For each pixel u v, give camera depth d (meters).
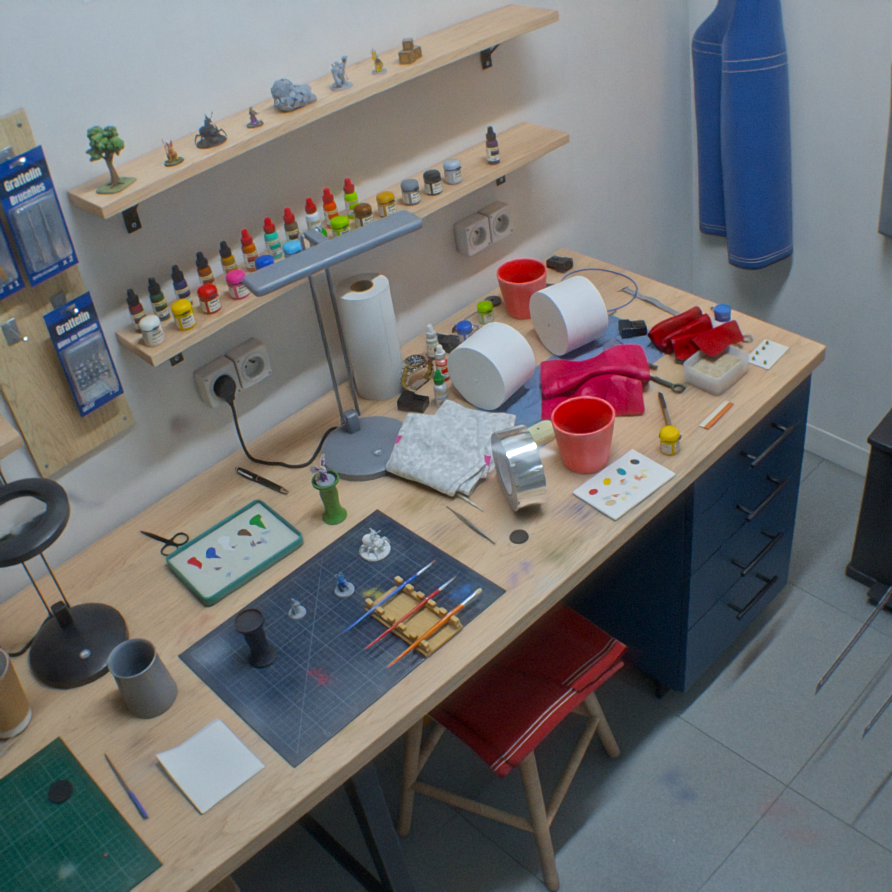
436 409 1.911
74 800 1.317
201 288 1.605
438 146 1.961
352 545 1.649
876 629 2.283
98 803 1.310
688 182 2.617
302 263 1.516
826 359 2.597
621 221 2.476
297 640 1.504
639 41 2.254
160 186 1.438
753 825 1.948
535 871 1.949
